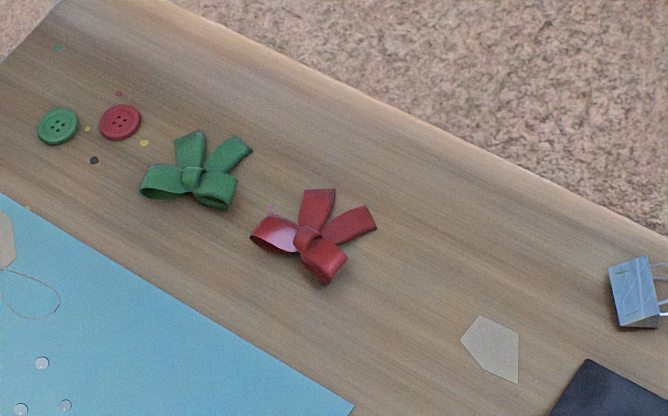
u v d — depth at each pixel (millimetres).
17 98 784
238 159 733
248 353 669
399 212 701
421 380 647
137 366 674
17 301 707
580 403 620
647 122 1602
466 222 691
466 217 693
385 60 1715
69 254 718
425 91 1679
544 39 1694
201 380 665
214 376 665
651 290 637
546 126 1622
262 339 673
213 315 684
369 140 728
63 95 780
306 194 714
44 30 811
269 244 697
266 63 769
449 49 1709
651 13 1691
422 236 691
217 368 667
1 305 707
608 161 1581
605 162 1581
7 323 700
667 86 1626
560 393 632
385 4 1766
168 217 722
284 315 678
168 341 679
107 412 663
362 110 740
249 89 761
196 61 778
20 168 756
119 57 789
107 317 693
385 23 1749
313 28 1763
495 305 663
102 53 793
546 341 648
